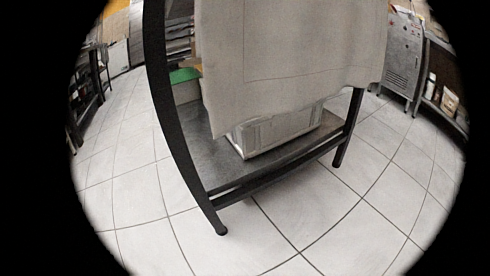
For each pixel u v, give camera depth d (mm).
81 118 752
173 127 227
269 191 635
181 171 271
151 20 133
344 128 624
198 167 440
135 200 510
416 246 277
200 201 334
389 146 829
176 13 841
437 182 514
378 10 242
